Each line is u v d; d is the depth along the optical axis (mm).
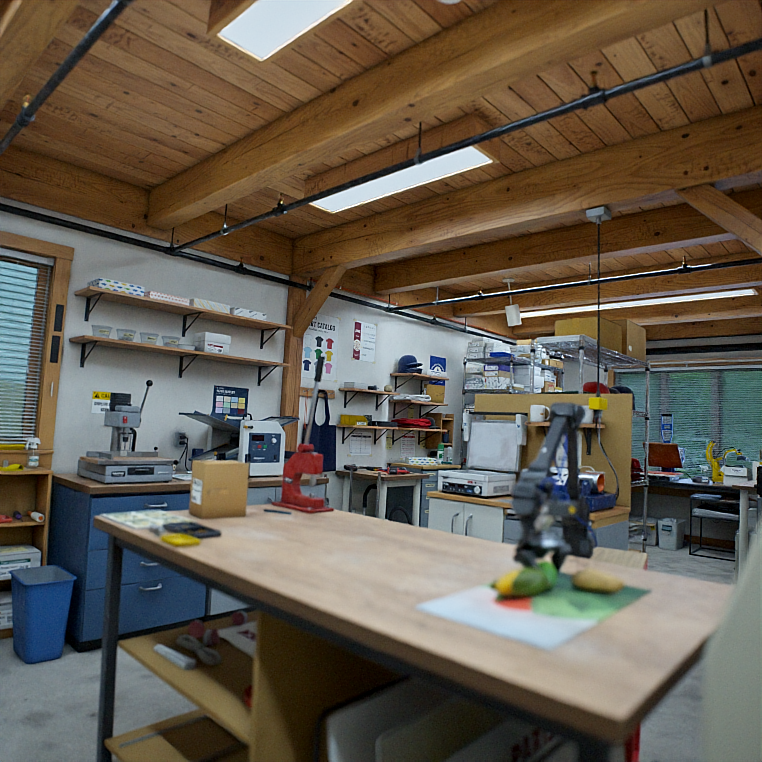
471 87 2053
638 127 2688
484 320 6741
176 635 1989
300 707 1452
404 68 2215
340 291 5077
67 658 2735
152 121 2858
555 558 1342
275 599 1211
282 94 2579
